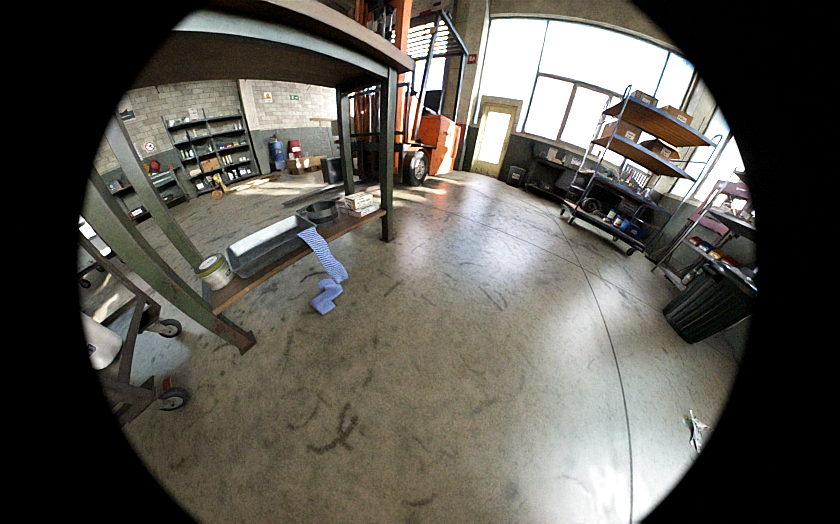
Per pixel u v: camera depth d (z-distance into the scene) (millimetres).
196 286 440
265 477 126
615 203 2099
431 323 507
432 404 321
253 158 2730
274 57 183
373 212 703
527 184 3034
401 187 1827
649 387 241
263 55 159
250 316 418
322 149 4688
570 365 381
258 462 144
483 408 312
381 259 737
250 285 318
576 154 2410
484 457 221
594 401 274
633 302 623
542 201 2625
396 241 866
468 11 1448
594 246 1262
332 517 106
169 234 202
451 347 446
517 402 316
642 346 382
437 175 2881
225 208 1251
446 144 2023
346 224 596
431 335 473
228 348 314
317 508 113
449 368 396
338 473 178
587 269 867
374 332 463
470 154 3888
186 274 472
